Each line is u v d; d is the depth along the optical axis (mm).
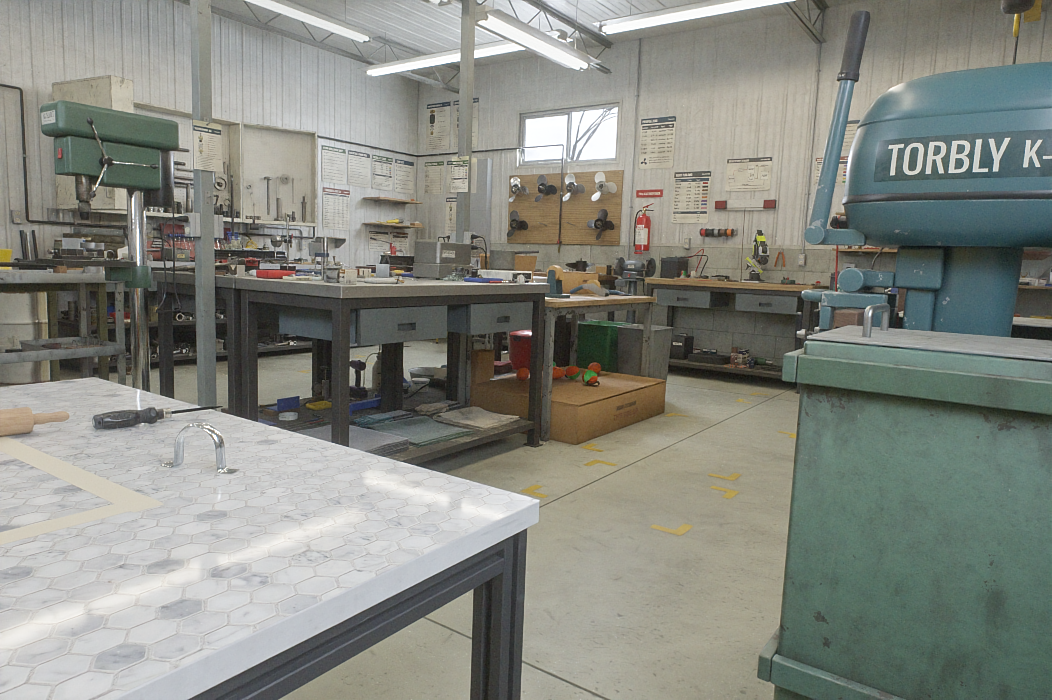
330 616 619
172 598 604
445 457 3567
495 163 8231
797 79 6197
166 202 3114
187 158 6522
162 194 3098
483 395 4267
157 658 515
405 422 3584
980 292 1277
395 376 3922
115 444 1065
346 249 8175
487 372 4876
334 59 7768
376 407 4037
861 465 966
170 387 3489
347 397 2719
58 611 576
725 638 1924
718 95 6621
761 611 2083
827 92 6061
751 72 6426
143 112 6140
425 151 8868
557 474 3351
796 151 6248
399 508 840
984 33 5377
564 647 1849
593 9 6278
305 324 2952
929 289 1317
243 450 1058
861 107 5915
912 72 5675
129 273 3044
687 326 6971
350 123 8033
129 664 506
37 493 845
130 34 6028
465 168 4047
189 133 6491
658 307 7141
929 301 1327
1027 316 8269
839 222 1380
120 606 587
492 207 8306
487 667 897
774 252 6420
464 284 3200
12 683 480
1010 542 871
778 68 6283
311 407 3913
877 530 960
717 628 1975
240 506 827
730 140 6586
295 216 7213
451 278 3619
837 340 978
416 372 5710
